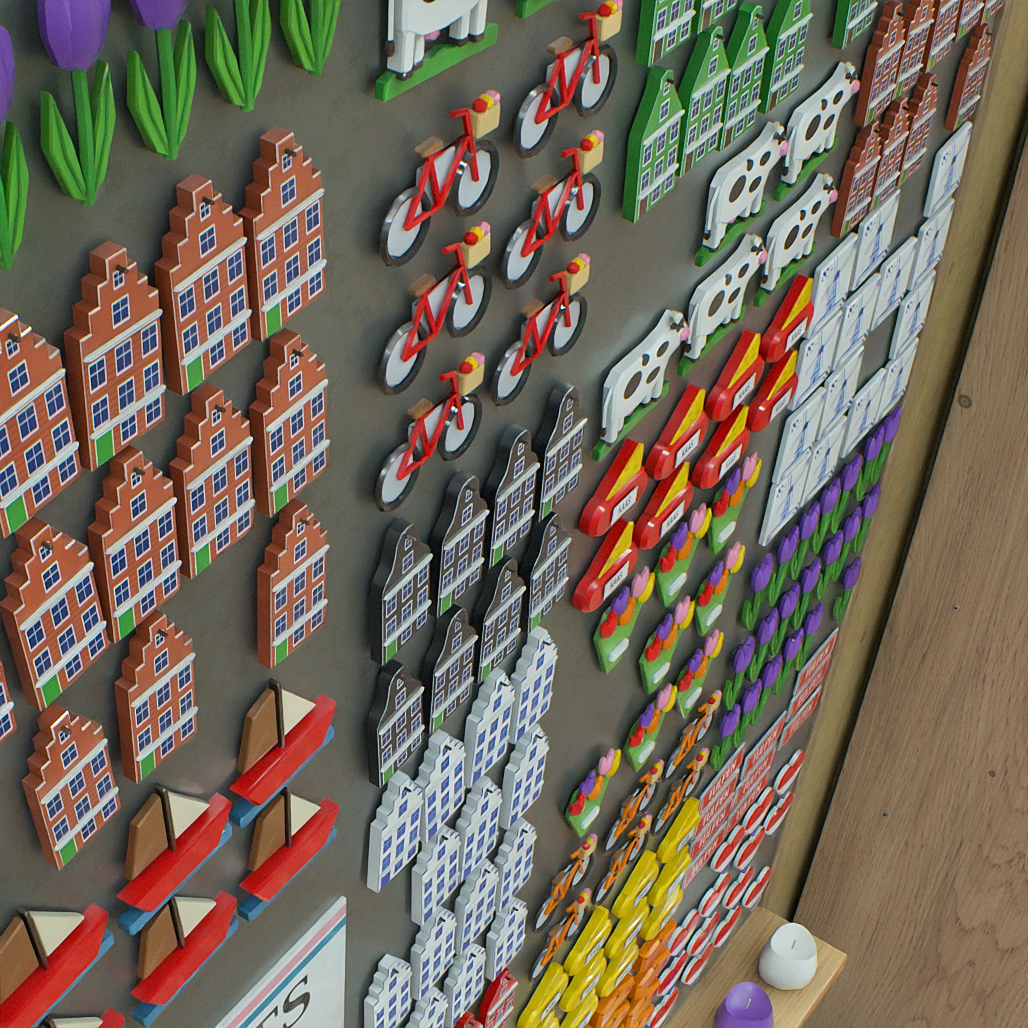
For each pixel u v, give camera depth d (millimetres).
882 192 1035
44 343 502
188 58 493
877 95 948
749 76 799
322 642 757
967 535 1587
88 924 697
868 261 1085
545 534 871
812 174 953
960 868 1868
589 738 1113
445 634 836
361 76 575
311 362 622
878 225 1067
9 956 662
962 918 1914
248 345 602
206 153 532
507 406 788
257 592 687
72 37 446
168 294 541
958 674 1700
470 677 883
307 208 573
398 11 561
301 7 521
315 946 909
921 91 1013
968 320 1465
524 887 1155
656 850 1385
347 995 989
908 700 1763
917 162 1063
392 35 564
